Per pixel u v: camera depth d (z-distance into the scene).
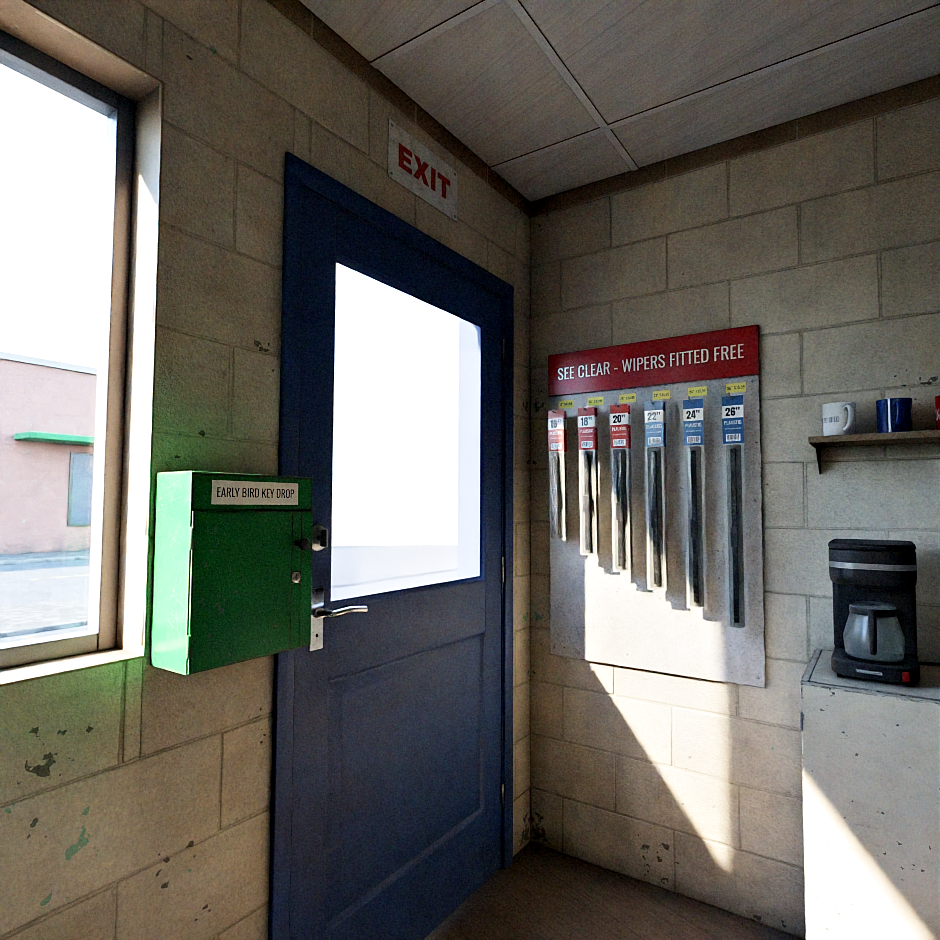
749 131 1.975
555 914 1.905
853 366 1.795
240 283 1.318
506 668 2.180
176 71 1.209
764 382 1.928
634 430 2.145
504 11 1.500
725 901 1.923
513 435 2.285
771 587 1.891
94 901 1.047
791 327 1.893
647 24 1.538
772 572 1.891
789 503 1.873
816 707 1.444
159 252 1.171
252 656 1.173
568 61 1.668
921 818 1.324
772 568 1.891
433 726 1.849
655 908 1.935
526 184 2.308
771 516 1.900
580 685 2.229
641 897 1.989
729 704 1.943
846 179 1.828
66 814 1.015
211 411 1.254
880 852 1.362
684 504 2.036
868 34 1.564
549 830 2.272
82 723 1.038
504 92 1.794
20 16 1.022
